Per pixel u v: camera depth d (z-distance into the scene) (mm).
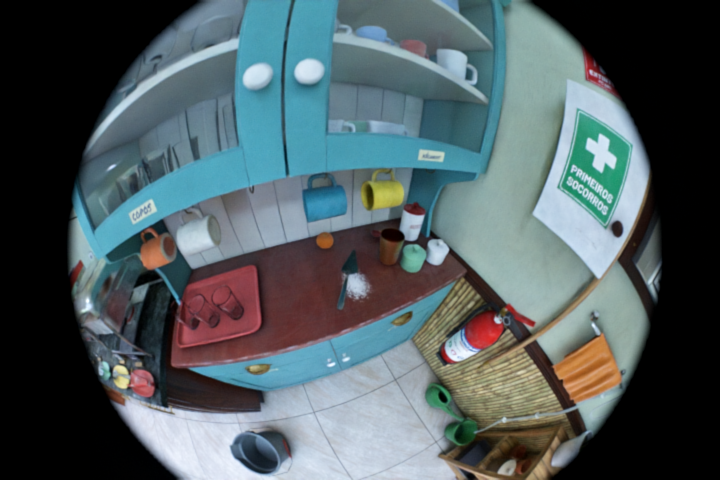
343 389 864
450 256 638
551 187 195
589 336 128
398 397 829
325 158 219
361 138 220
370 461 454
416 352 1089
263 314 400
